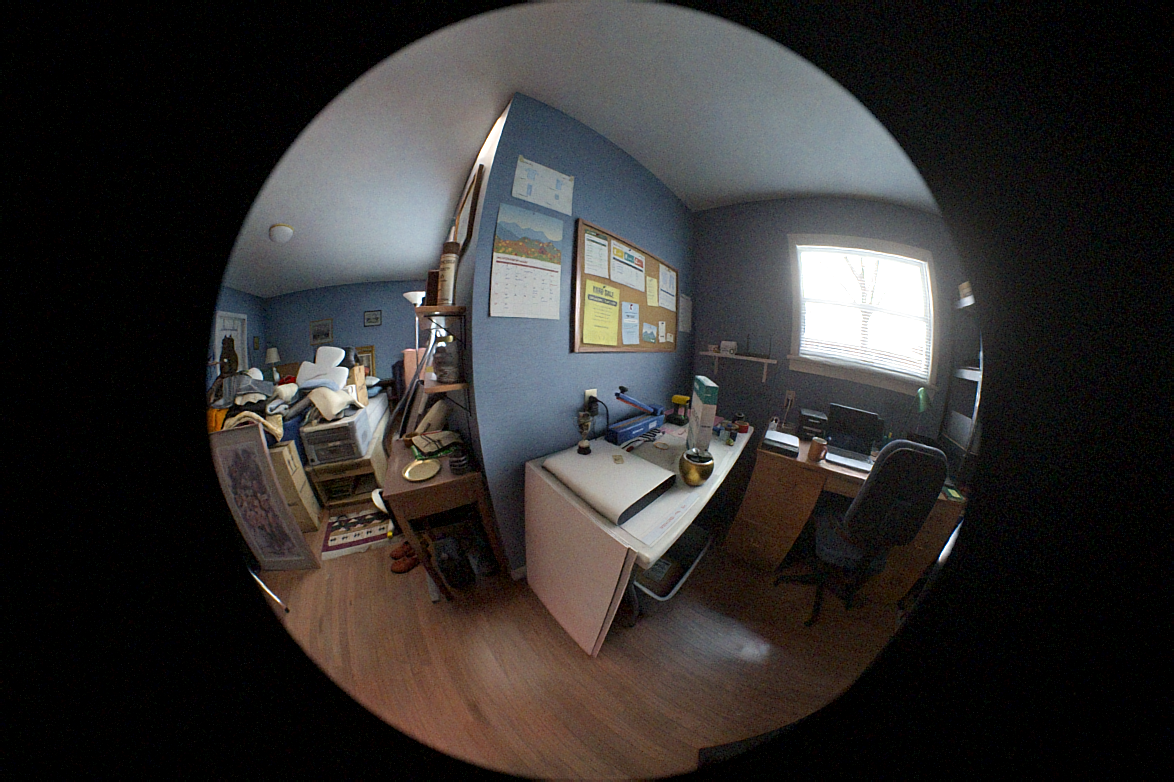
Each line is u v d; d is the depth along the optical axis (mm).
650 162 958
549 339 847
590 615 520
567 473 684
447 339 633
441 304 599
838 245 720
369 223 1024
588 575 528
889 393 613
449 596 664
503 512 820
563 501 612
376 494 1038
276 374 1096
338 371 1169
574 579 579
